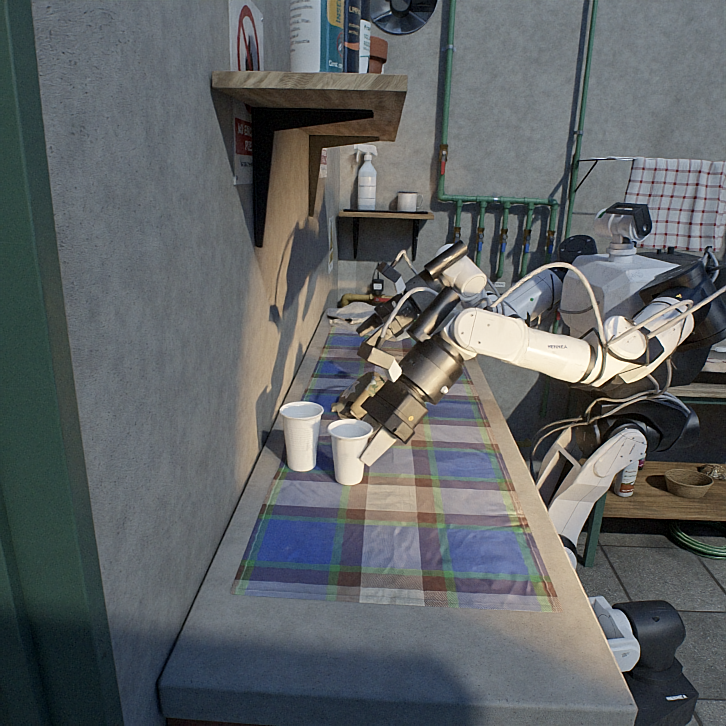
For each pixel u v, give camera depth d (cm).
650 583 229.0
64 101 35.9
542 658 58.9
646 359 92.9
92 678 43.0
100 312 42.1
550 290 147.3
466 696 54.3
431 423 114.3
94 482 42.2
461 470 96.5
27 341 34.9
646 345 92.8
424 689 55.0
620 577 232.3
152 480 53.4
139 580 51.0
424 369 88.6
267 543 76.1
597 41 228.0
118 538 46.5
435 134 241.7
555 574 71.7
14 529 39.1
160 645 56.7
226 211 74.6
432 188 248.4
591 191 245.7
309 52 67.4
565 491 139.9
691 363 130.1
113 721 45.4
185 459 62.5
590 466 136.9
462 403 123.9
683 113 234.5
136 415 49.3
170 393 57.2
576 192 246.2
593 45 228.5
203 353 67.5
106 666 44.0
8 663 41.4
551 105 236.1
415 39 230.9
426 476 94.3
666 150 239.3
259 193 88.9
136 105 46.4
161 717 57.4
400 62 233.8
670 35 226.0
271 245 105.4
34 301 34.1
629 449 135.9
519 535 79.3
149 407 52.0
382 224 254.0
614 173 243.1
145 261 49.8
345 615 64.2
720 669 187.7
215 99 67.5
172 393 57.8
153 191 50.8
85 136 38.7
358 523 81.1
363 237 256.0
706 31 224.8
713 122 235.0
